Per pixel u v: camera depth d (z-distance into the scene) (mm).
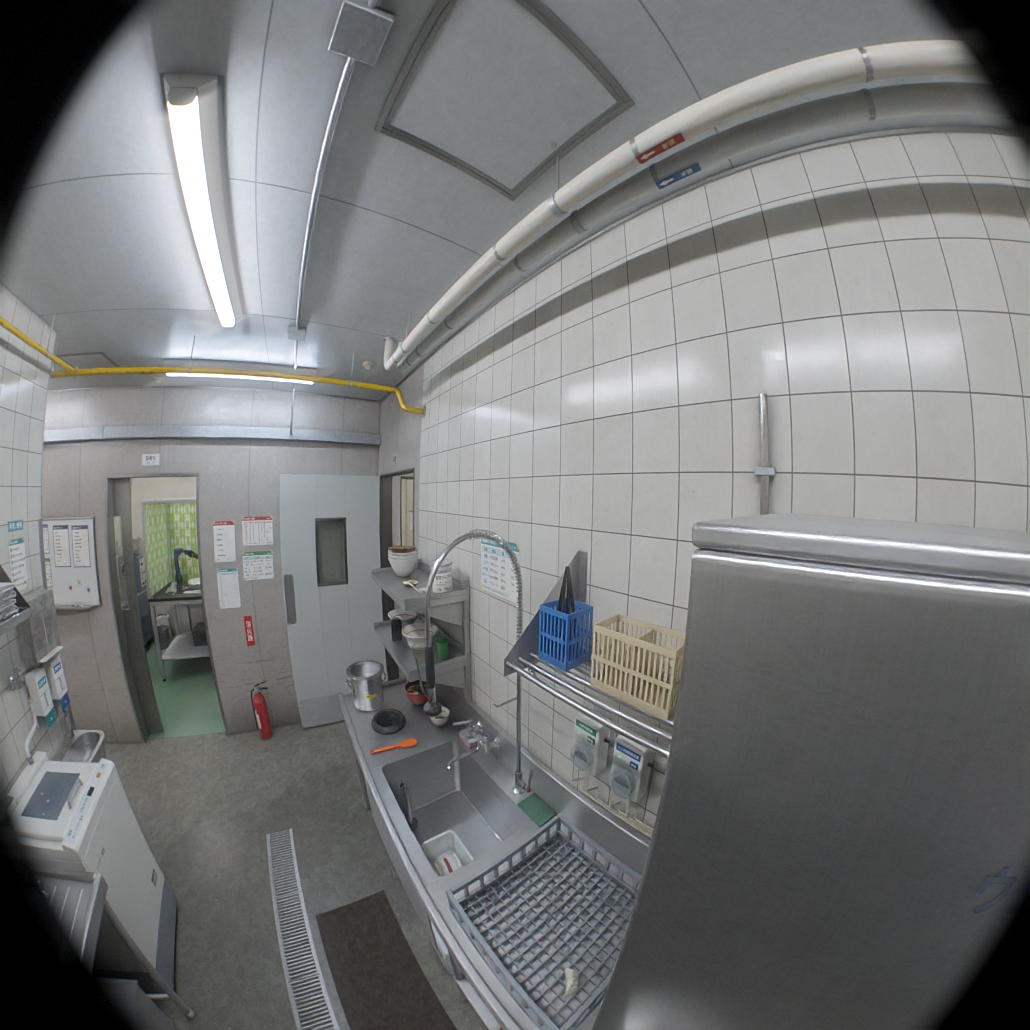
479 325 1549
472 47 364
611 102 488
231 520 2067
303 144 482
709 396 733
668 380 819
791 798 111
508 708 1411
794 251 516
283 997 480
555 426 1155
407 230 917
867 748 86
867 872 68
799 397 561
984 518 235
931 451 333
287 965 631
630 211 838
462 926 636
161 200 362
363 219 821
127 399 1263
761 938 102
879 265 363
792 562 125
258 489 2233
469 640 1649
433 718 1614
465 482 1650
